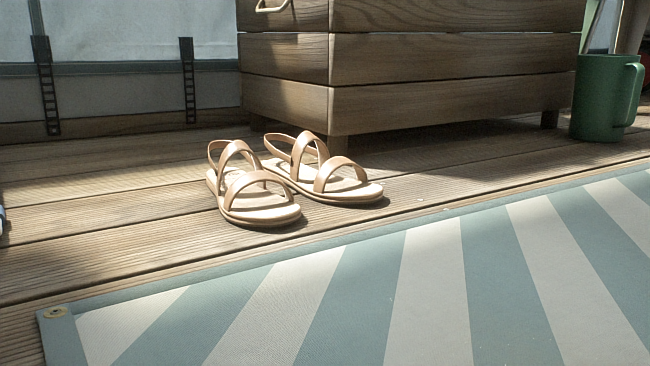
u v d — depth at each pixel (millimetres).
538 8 1142
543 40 1177
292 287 481
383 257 546
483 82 1105
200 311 439
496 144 1124
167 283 487
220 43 1270
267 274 507
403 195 768
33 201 735
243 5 1162
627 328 420
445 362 373
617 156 1018
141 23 1166
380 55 941
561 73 1245
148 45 1184
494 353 385
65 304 450
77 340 398
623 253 562
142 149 1061
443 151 1056
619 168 929
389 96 976
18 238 603
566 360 378
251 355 380
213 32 1255
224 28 1266
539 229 628
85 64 1121
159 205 718
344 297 463
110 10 1127
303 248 567
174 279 495
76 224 647
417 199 749
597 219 663
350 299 460
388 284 488
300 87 1000
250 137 1189
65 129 1136
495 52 1103
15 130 1087
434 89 1034
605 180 838
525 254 556
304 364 370
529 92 1196
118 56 1156
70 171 891
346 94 922
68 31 1094
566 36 1218
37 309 452
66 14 1084
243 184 656
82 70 1118
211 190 772
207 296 464
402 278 500
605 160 986
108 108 1171
